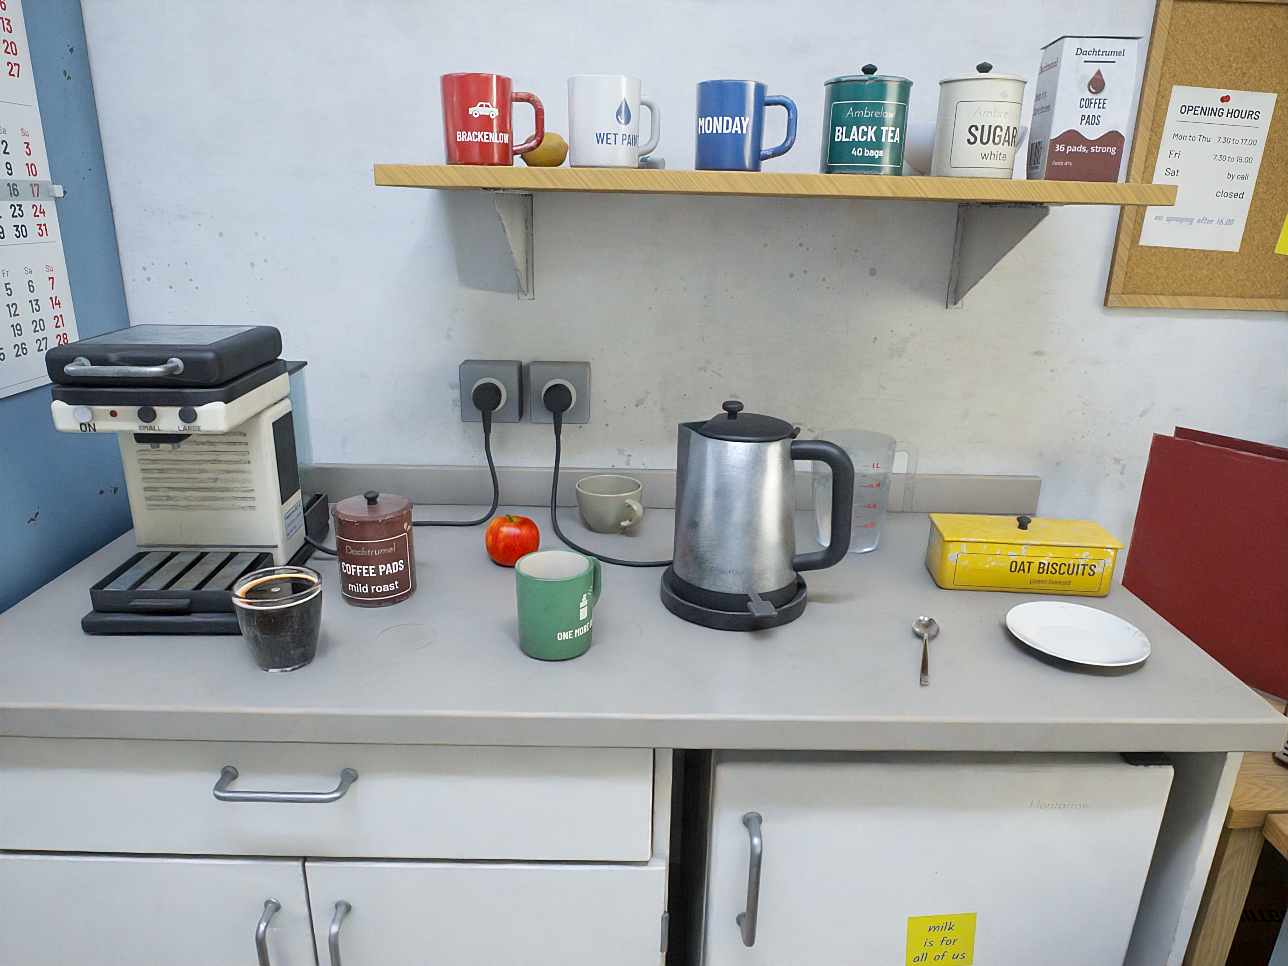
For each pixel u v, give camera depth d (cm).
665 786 85.8
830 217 120.5
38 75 102.7
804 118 116.4
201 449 96.4
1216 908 96.6
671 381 127.6
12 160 98.3
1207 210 119.7
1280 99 115.2
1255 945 133.0
